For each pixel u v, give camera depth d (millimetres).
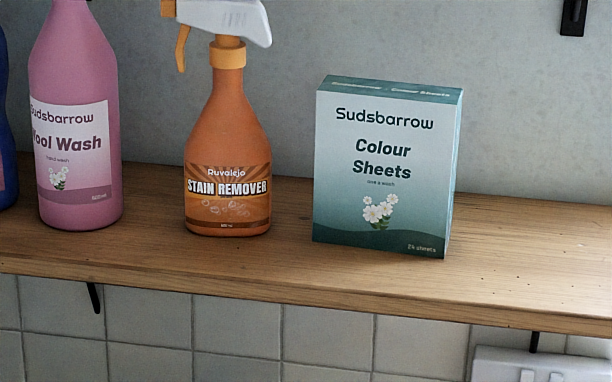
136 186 1180
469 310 986
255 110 1194
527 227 1117
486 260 1053
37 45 1029
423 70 1146
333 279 1014
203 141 1045
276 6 1144
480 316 986
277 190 1180
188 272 1020
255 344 1301
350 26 1140
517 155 1165
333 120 1023
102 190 1072
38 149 1061
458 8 1114
